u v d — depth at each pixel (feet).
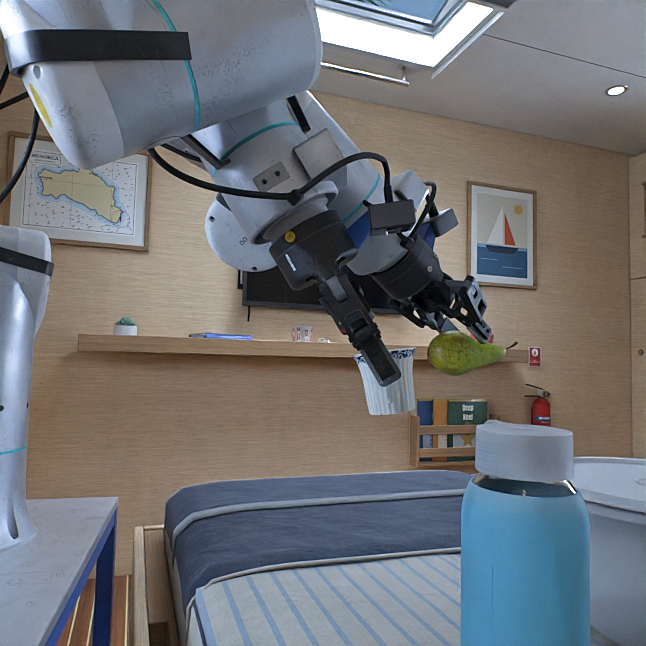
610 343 9.372
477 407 8.196
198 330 7.016
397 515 2.807
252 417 7.191
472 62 6.914
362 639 1.614
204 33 1.211
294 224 1.593
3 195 1.943
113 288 6.696
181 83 1.215
